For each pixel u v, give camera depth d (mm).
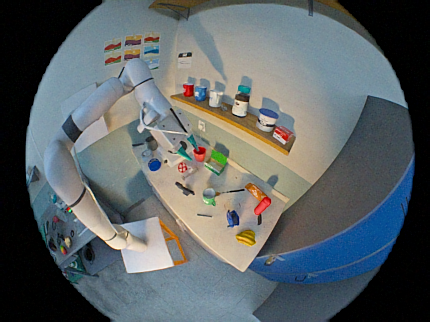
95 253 577
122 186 1110
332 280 202
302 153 592
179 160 954
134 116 894
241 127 561
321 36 198
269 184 867
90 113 147
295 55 357
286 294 540
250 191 822
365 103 210
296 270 391
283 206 786
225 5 326
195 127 1143
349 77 223
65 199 85
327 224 252
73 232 282
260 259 600
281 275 559
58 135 82
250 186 824
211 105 694
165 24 514
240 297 733
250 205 780
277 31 324
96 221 180
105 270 546
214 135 1020
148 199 1558
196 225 642
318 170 554
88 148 615
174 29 608
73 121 115
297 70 398
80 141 456
